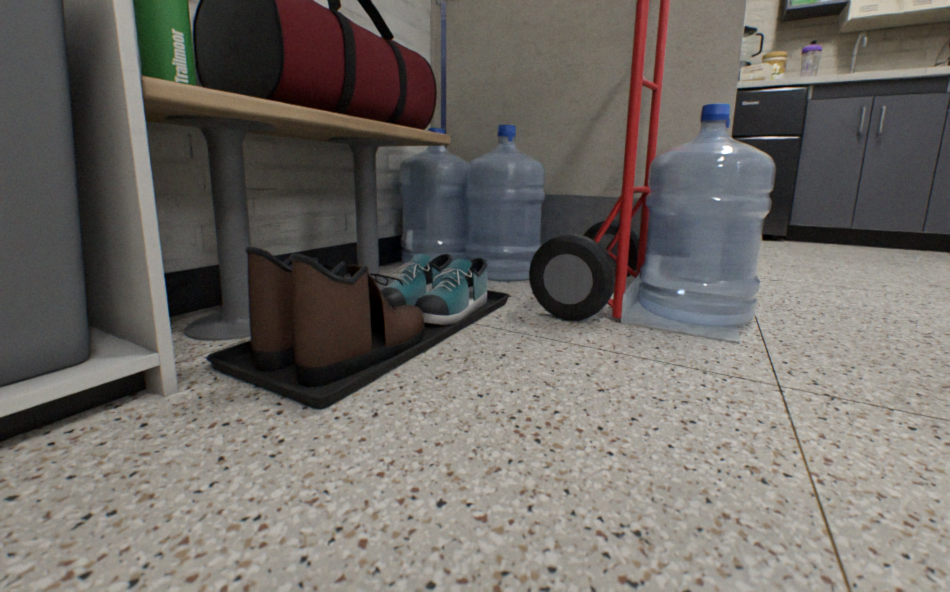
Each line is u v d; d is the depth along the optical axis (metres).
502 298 1.038
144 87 0.575
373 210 1.172
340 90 0.907
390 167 1.506
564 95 1.463
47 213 0.489
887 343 0.864
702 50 1.255
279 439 0.504
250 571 0.335
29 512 0.388
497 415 0.566
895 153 2.146
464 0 1.582
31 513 0.387
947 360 0.785
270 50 0.771
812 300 1.180
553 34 1.449
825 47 2.675
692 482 0.447
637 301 1.104
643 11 0.832
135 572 0.332
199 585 0.323
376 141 1.093
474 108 1.630
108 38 0.517
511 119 1.566
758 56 2.841
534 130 1.532
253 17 0.771
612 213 0.922
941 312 1.093
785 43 2.761
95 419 0.535
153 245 0.561
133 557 0.345
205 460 0.464
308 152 1.201
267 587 0.323
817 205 2.326
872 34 2.560
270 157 1.094
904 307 1.131
